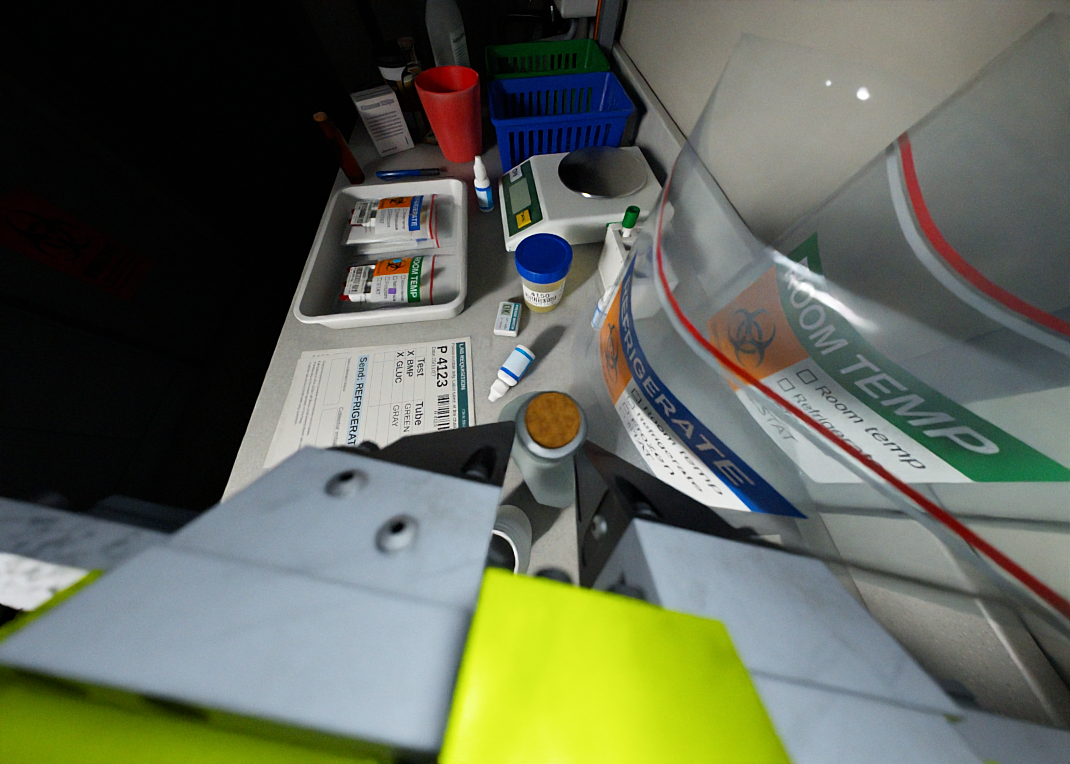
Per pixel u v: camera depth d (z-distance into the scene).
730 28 0.277
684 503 0.067
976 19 0.138
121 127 1.014
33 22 0.796
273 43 0.882
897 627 0.180
